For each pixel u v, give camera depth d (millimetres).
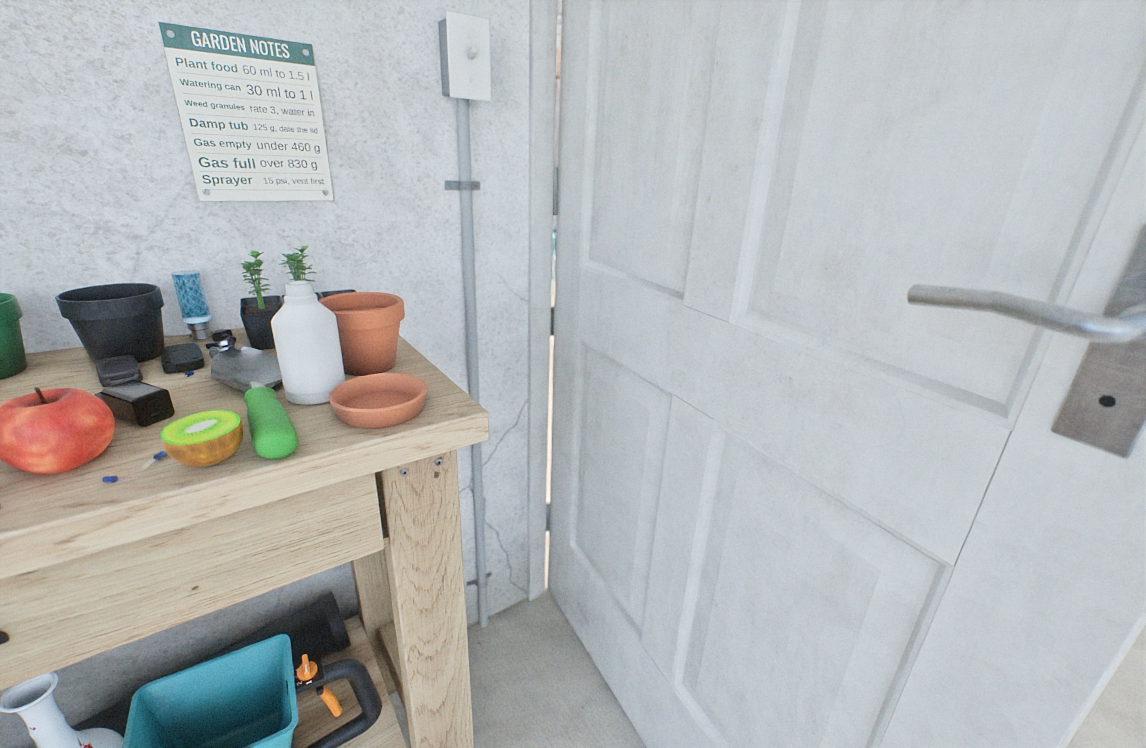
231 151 692
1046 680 398
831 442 537
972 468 422
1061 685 390
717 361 671
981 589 430
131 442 458
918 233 435
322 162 757
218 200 702
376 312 577
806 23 503
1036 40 351
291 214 760
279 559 504
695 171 671
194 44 636
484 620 1266
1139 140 313
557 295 1066
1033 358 377
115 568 424
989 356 407
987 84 378
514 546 1272
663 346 770
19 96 572
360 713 798
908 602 499
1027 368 382
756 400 621
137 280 684
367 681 760
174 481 406
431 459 585
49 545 361
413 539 608
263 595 936
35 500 378
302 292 511
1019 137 367
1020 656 412
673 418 775
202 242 710
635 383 871
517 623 1288
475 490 1116
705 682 810
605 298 898
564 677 1157
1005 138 374
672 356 754
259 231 744
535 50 872
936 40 403
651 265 778
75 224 632
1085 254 343
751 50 553
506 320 1037
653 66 701
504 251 982
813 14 493
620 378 908
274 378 591
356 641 972
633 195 786
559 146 962
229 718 735
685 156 677
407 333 926
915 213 435
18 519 359
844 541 547
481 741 1023
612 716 1079
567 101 912
